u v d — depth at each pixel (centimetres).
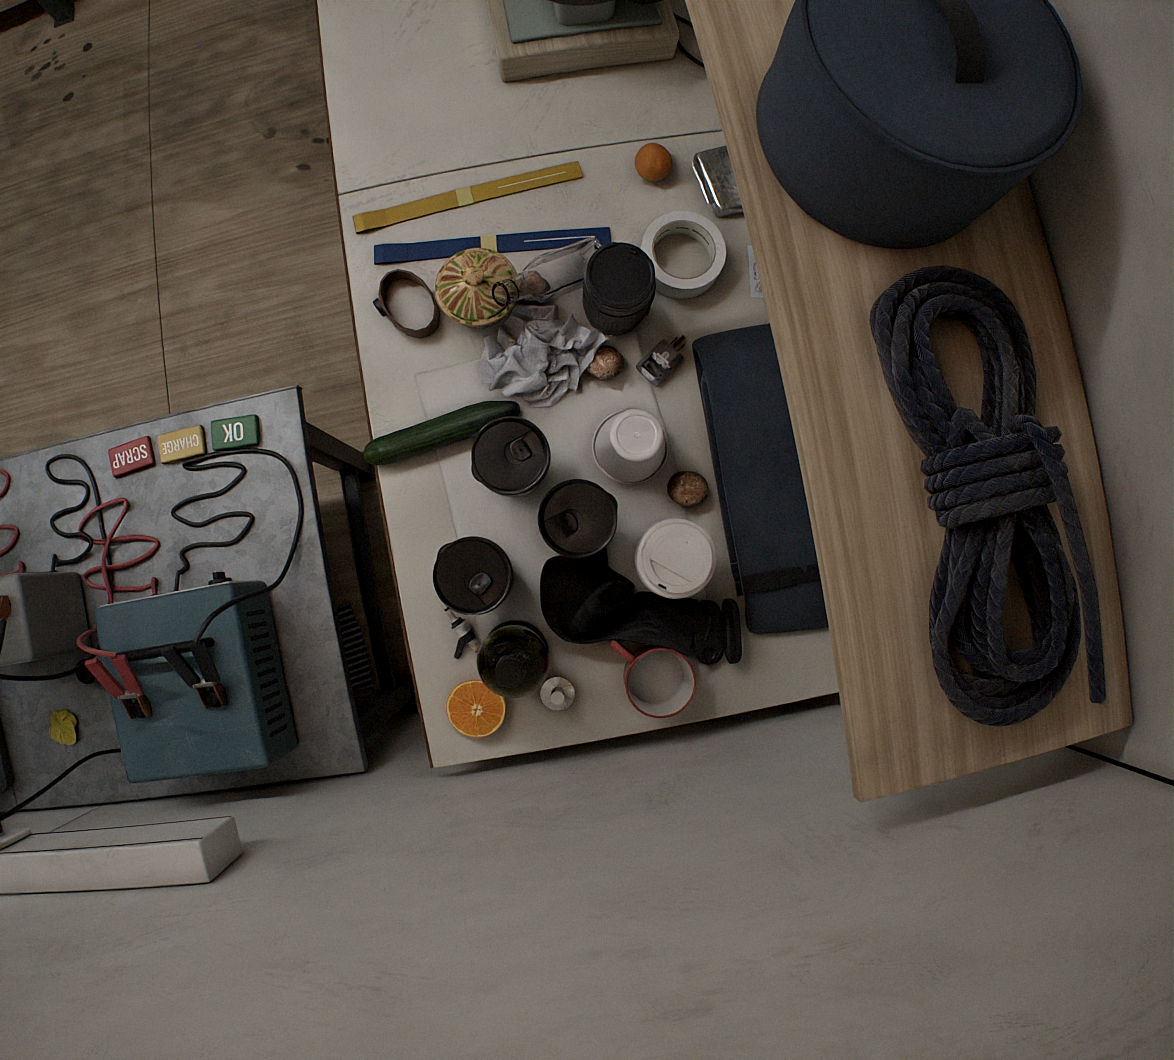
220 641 119.8
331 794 124.6
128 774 119.5
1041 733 66.3
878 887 59.2
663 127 123.7
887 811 75.0
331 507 181.7
